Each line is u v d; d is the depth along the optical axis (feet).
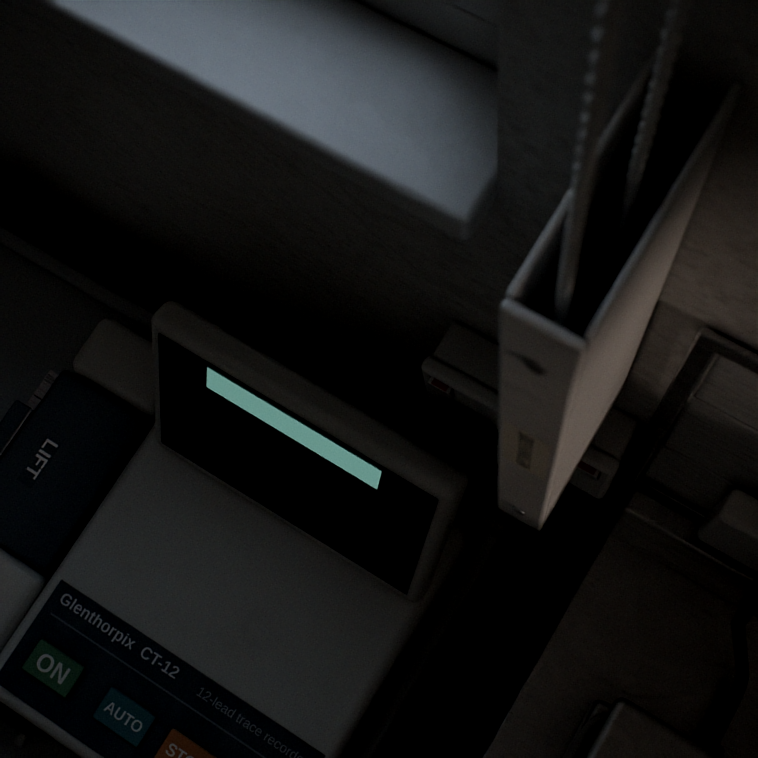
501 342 1.037
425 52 1.508
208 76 1.526
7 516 2.641
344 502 2.353
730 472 2.025
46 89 2.280
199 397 2.383
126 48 1.559
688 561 2.522
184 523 2.600
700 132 1.096
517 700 2.665
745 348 1.467
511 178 1.426
